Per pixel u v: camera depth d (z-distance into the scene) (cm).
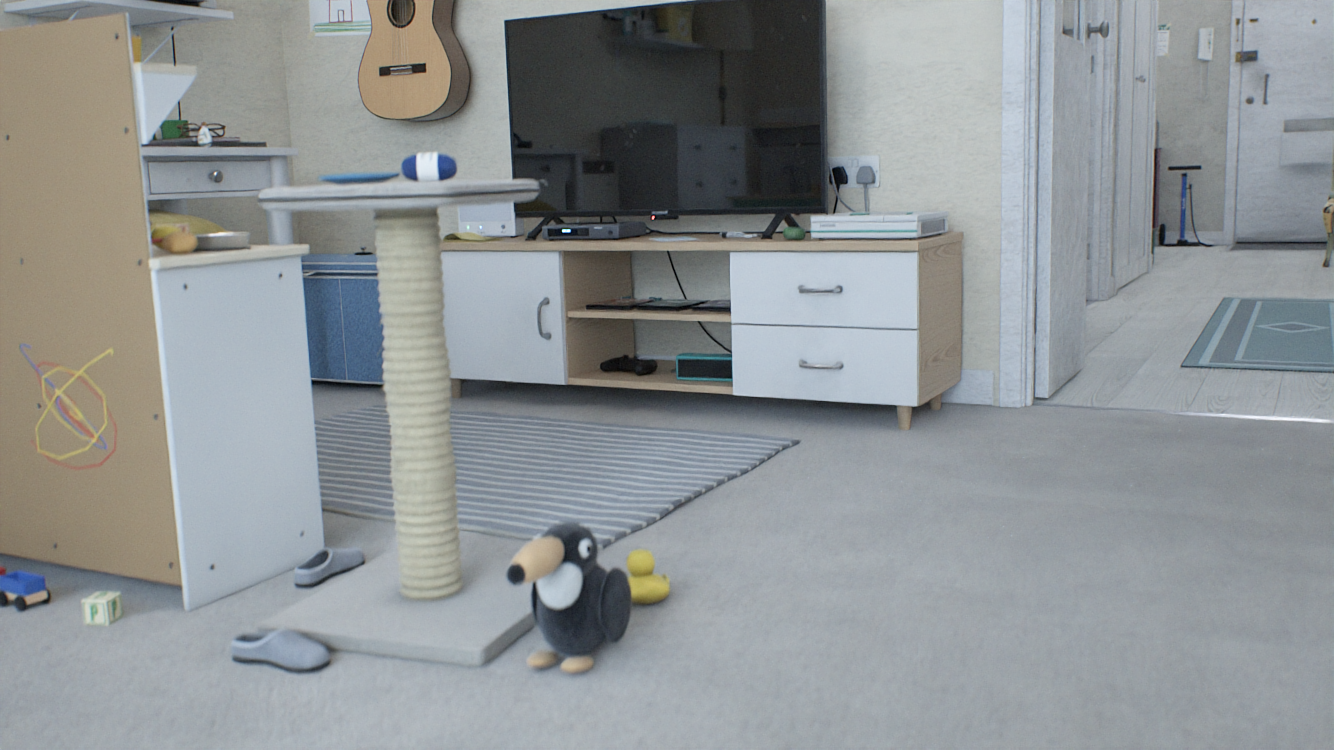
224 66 397.7
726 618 176.8
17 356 196.4
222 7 395.9
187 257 182.4
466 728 144.1
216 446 189.8
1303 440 274.4
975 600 180.8
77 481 194.3
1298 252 789.2
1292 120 845.8
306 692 155.8
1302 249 807.4
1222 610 173.6
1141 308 523.5
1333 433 280.3
